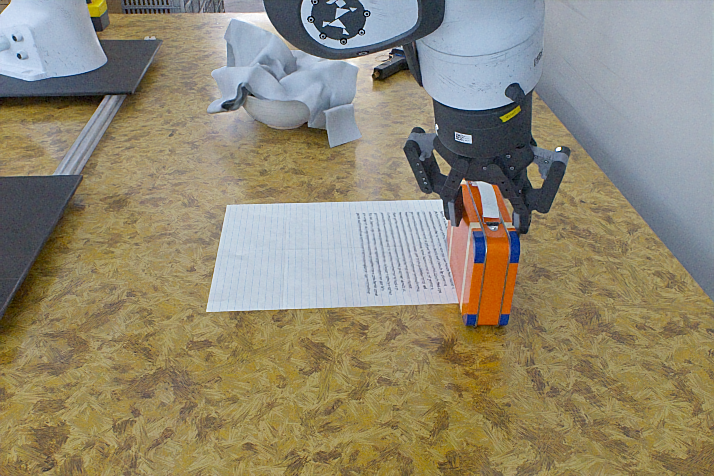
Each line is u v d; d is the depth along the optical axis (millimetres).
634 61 940
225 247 744
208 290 677
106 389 561
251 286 683
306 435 521
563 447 514
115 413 538
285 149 961
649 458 505
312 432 524
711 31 760
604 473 494
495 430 527
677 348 610
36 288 678
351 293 675
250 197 841
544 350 606
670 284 693
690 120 808
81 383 566
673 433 526
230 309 651
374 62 1299
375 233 771
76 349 602
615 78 999
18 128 1016
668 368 588
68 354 596
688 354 603
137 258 725
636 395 560
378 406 547
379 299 667
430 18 400
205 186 865
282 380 571
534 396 558
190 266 713
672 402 554
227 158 935
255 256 729
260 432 523
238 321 637
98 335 618
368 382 570
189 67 1264
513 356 599
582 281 696
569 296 674
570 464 500
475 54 430
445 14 410
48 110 1077
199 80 1203
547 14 1268
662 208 879
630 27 948
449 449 511
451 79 452
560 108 1219
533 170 912
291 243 752
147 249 740
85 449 508
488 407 547
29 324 630
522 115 491
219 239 758
